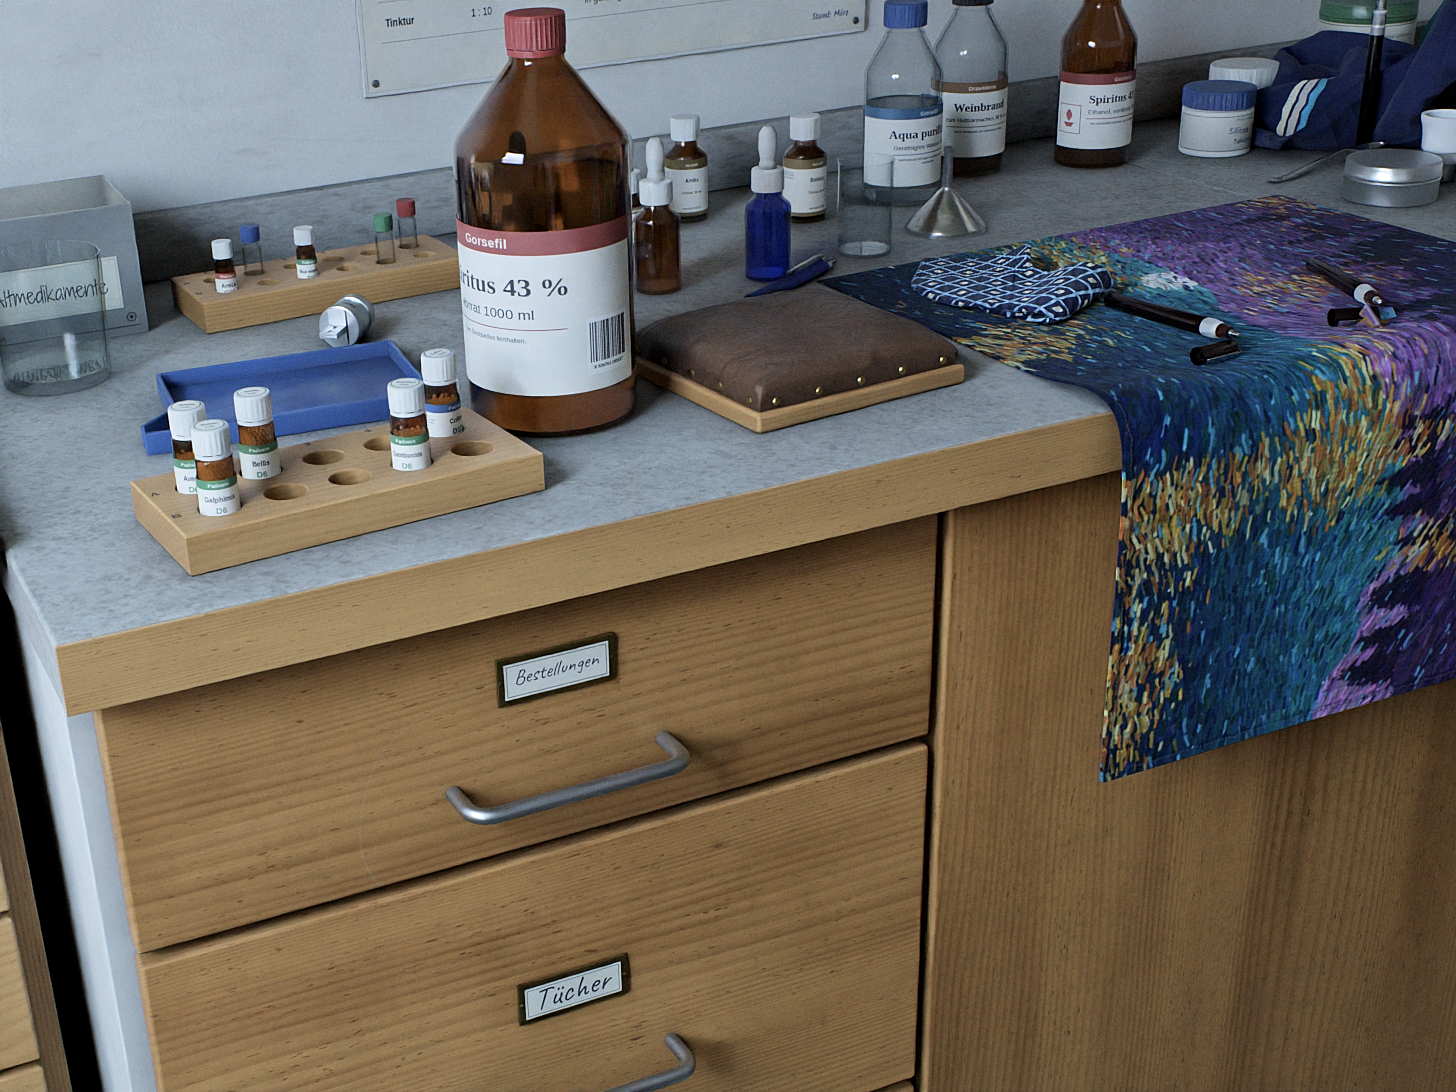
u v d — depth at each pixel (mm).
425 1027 1124
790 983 1228
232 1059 1079
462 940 1111
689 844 1151
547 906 1126
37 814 1225
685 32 1591
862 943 1240
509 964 1131
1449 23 1558
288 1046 1090
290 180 1512
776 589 1104
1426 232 1416
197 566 979
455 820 1077
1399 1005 1496
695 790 1137
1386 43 1698
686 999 1198
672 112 1619
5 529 1051
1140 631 1175
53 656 929
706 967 1194
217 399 1214
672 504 1032
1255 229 1444
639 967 1172
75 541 1030
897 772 1195
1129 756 1212
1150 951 1354
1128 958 1347
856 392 1140
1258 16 1821
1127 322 1261
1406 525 1234
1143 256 1395
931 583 1148
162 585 973
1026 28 1725
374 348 1270
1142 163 1650
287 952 1066
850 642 1141
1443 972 1502
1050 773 1247
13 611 1089
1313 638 1239
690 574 1077
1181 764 1293
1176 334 1234
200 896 1030
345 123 1512
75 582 982
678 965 1184
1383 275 1322
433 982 1114
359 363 1263
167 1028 1054
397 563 982
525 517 1027
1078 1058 1367
